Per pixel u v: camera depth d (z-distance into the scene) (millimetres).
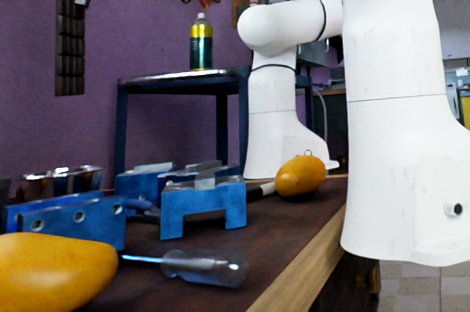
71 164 1154
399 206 393
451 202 396
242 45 2269
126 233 564
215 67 1965
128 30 1429
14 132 1010
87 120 1222
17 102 1026
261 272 384
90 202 439
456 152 422
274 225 543
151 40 1540
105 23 1331
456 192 408
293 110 1027
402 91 428
